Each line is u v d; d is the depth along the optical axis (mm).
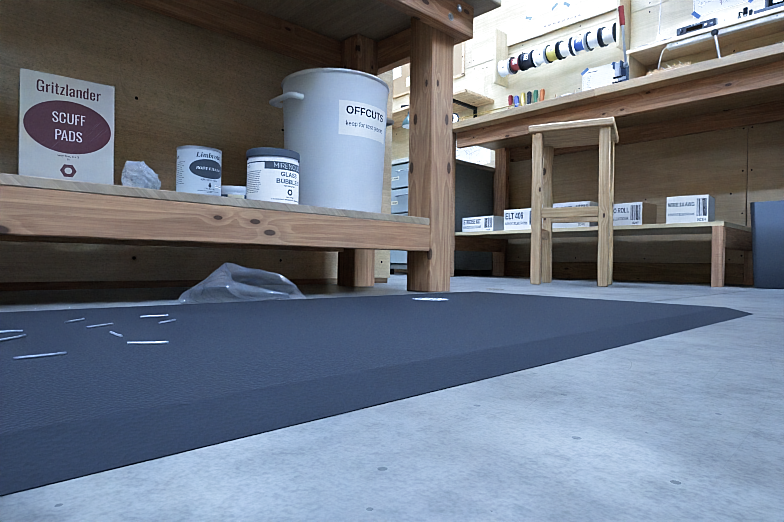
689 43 2497
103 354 354
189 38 1431
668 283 2436
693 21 2686
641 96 2278
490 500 168
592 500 169
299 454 205
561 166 3222
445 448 215
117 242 1187
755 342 536
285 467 192
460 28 1394
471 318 626
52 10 1208
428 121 1384
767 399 303
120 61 1310
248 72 1555
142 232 874
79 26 1246
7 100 1151
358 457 203
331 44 1648
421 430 237
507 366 376
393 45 1618
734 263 2540
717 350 481
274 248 1471
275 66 1619
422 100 1401
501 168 3431
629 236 2913
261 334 462
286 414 248
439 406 278
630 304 899
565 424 250
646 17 2858
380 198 1383
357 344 414
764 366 406
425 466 195
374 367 325
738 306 1038
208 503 163
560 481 184
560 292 1470
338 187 1281
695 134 2673
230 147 1518
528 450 214
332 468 192
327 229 1141
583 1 3128
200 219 943
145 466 191
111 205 840
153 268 1371
